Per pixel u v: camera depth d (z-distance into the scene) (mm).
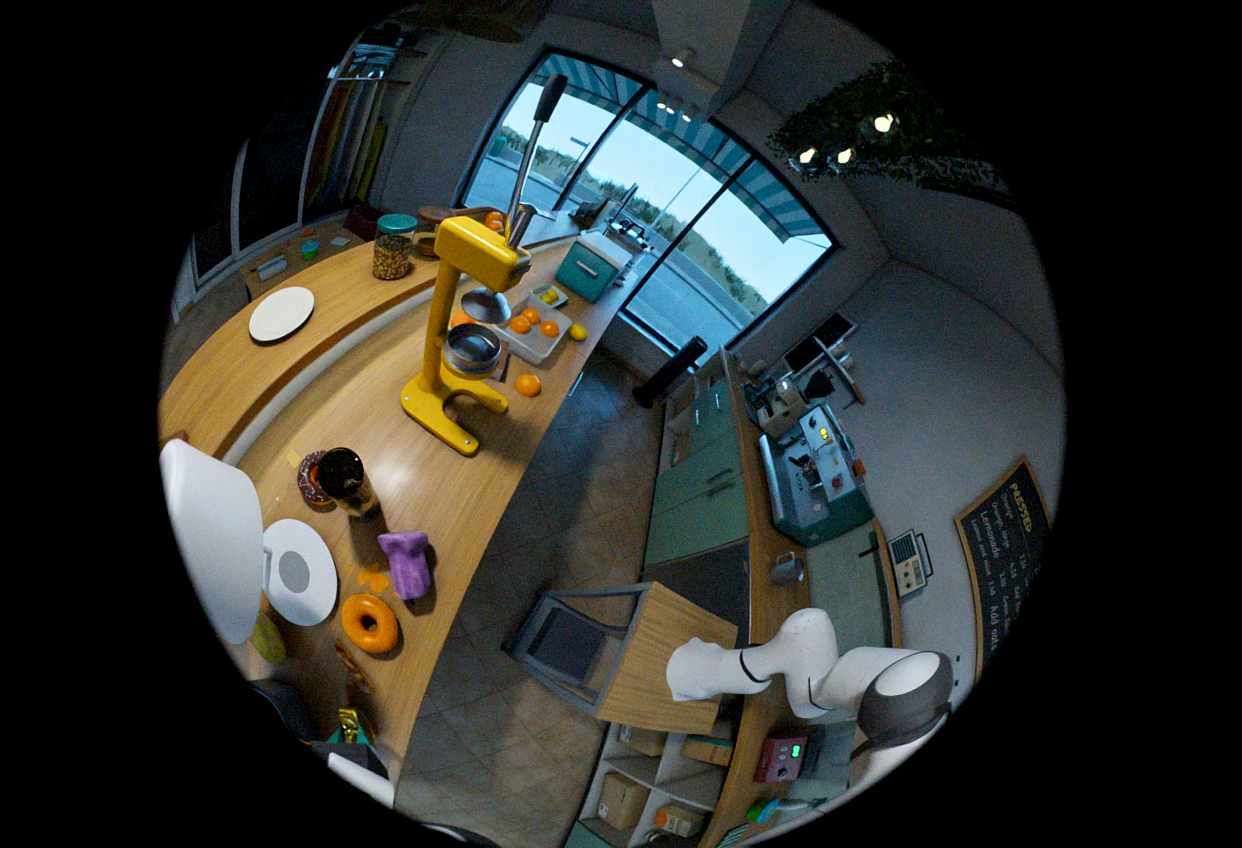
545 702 777
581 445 1914
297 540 202
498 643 888
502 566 1147
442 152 1521
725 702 741
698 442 1813
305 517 241
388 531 346
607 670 1041
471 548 427
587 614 1217
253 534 64
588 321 1149
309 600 163
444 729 432
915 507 698
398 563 285
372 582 275
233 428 116
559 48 806
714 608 910
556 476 1651
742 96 925
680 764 431
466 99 1117
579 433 1968
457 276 357
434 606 322
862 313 1549
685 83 740
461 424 560
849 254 1503
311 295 287
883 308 1339
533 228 1101
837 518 929
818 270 1767
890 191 712
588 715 805
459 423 558
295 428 290
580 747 636
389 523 355
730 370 2011
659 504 1774
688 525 1404
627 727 716
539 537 1356
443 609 328
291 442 273
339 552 261
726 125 1198
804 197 1407
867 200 1044
